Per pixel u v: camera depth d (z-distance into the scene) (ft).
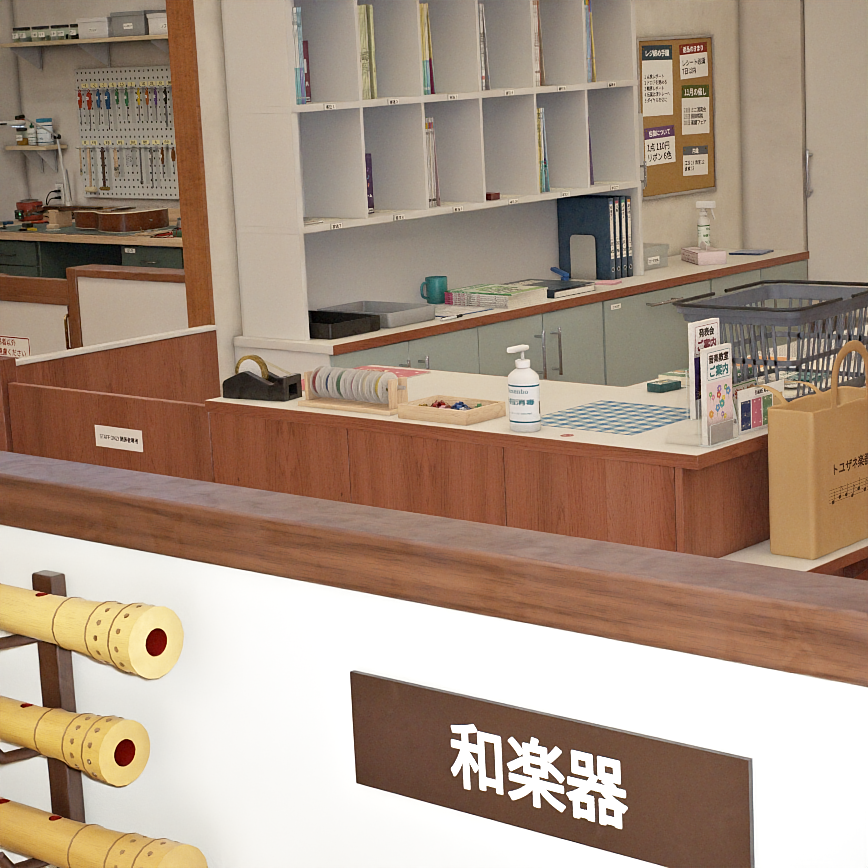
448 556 4.106
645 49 27.435
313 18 22.421
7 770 5.290
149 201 37.917
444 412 16.361
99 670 4.966
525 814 4.110
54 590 4.966
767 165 29.191
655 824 3.896
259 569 4.480
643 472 15.027
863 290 17.178
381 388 16.941
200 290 22.135
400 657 4.289
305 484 17.376
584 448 15.339
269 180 21.821
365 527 4.295
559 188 25.427
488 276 25.437
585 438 15.501
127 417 18.851
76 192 39.238
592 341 24.746
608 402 16.949
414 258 24.400
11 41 39.594
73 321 23.740
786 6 28.561
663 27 27.773
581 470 15.402
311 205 22.921
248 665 4.607
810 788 3.670
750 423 15.426
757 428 15.501
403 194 23.325
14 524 5.036
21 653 5.163
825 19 28.295
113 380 21.060
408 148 23.159
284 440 17.453
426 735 4.254
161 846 4.690
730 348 15.086
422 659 4.248
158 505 4.666
